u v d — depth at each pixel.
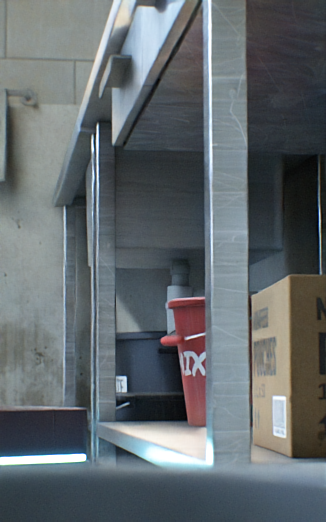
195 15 1.444
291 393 1.329
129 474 0.323
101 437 2.543
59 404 3.938
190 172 2.868
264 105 1.897
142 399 2.833
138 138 2.146
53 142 4.011
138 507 0.321
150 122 2.015
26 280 3.959
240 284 1.271
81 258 3.990
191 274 4.035
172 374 3.225
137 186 2.849
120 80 2.073
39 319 3.954
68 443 1.934
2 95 3.925
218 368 1.260
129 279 4.005
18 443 1.886
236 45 1.293
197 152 2.873
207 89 1.298
